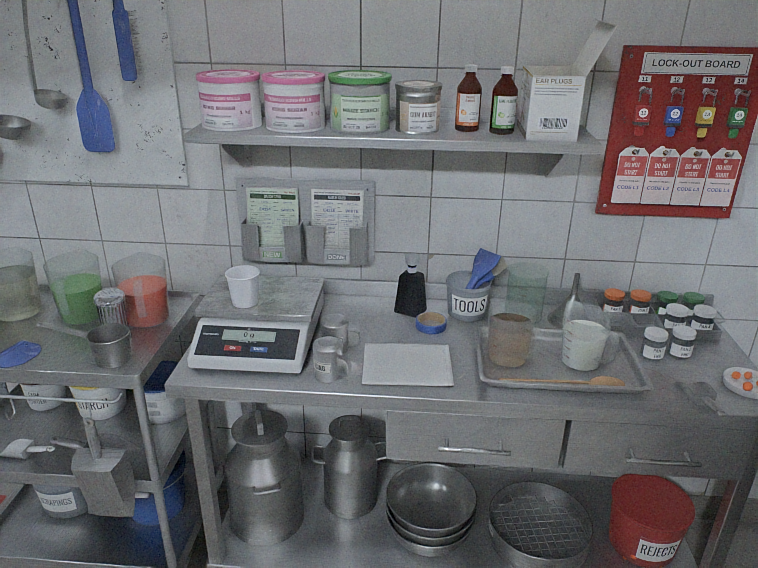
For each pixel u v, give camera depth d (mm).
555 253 1830
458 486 1933
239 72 1587
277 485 1784
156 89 1693
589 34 1566
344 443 1877
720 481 2151
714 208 1715
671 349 1618
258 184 1794
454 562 1825
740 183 1700
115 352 1571
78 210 1887
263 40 1632
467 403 1452
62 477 1685
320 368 1491
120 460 1568
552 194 1753
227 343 1548
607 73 1603
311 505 2016
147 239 1912
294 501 1864
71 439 1773
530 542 1871
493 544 1864
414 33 1596
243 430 1788
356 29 1602
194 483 2155
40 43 1663
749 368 1581
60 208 1888
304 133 1537
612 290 1798
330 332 1577
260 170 1788
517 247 1831
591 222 1780
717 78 1569
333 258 1823
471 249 1844
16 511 2036
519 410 1449
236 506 1830
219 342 1551
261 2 1592
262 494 1779
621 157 1644
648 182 1667
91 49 1660
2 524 1987
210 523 1741
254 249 1830
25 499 2082
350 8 1582
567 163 1712
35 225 1921
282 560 1825
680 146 1649
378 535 1910
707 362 1604
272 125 1549
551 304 1881
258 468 1774
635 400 1456
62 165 1810
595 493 2075
